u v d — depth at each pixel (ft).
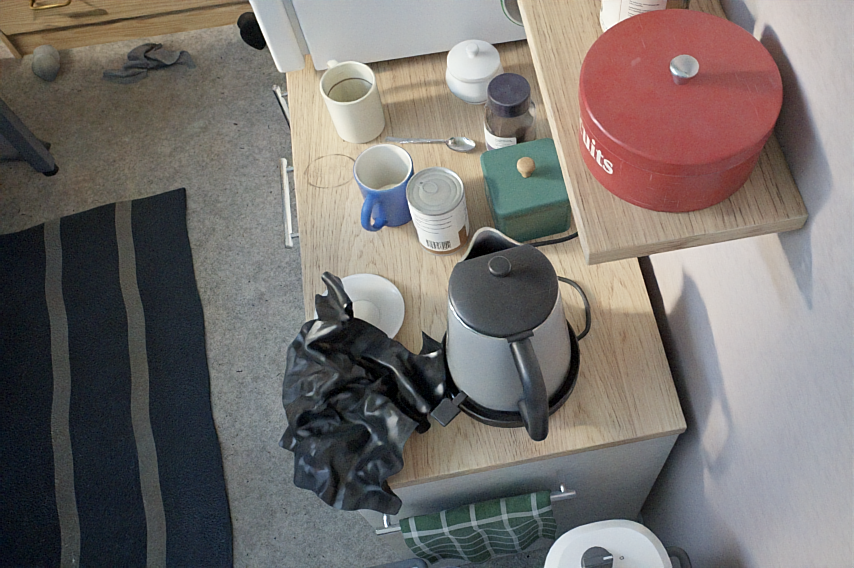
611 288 3.648
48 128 7.049
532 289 2.826
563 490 3.617
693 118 1.855
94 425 5.806
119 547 5.422
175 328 6.131
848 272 1.858
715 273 2.833
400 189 3.550
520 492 3.904
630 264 3.703
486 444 3.327
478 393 3.197
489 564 5.381
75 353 6.061
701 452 3.470
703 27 1.984
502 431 3.351
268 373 6.004
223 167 6.849
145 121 7.076
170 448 5.725
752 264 2.459
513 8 2.982
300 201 3.870
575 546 2.887
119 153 6.922
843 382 1.987
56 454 5.712
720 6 2.321
